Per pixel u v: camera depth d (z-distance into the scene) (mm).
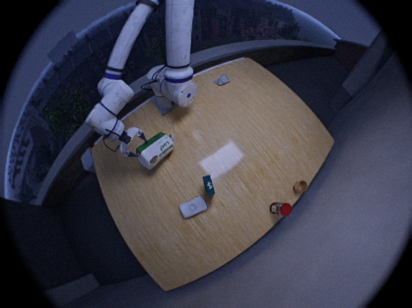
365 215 185
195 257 595
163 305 396
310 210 584
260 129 829
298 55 2346
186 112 871
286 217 749
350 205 308
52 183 903
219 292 412
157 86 650
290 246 456
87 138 1120
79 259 972
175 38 356
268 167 751
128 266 1104
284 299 188
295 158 766
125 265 1104
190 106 887
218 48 1484
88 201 1361
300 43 1929
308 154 774
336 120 1504
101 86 368
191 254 601
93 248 1121
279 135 816
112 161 769
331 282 116
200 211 638
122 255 1154
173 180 733
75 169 1261
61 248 748
